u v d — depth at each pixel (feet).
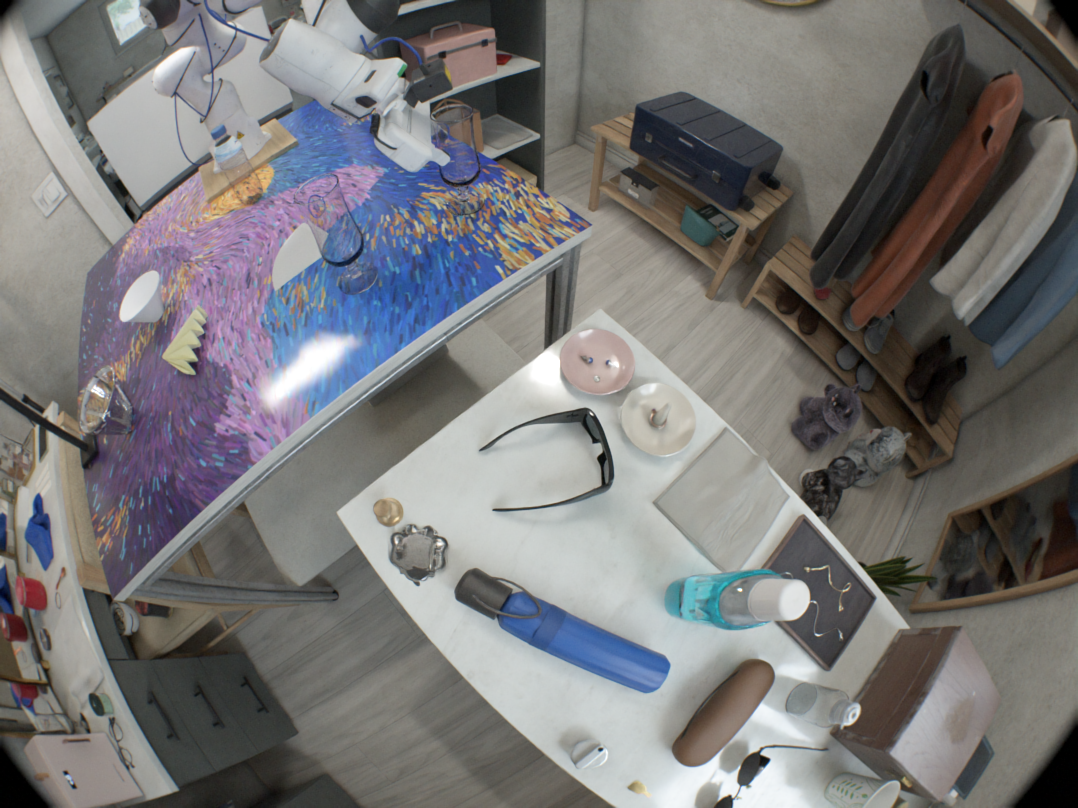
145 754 0.953
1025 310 1.522
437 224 2.111
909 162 2.201
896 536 3.792
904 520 3.856
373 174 2.371
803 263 4.721
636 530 1.522
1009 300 1.744
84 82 4.753
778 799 0.868
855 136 3.267
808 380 5.007
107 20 3.681
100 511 1.339
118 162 3.048
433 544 1.494
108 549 1.250
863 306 3.312
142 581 1.276
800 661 1.208
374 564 1.460
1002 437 2.594
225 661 2.813
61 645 1.145
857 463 4.159
